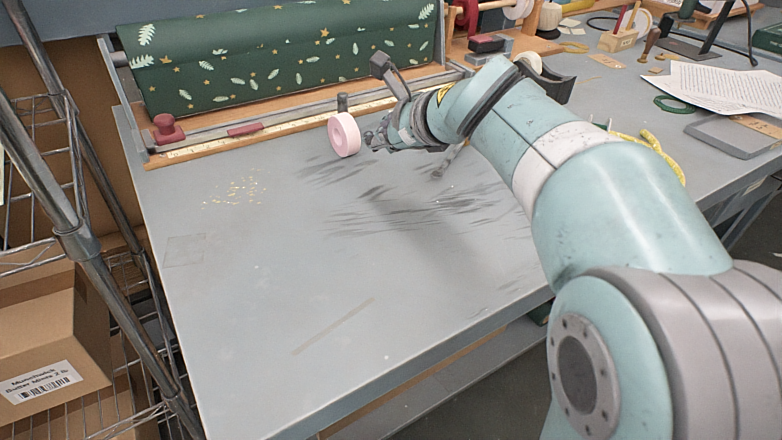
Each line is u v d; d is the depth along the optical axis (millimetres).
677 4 1318
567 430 188
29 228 1086
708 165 714
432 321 465
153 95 710
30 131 949
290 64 803
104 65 944
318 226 577
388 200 623
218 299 481
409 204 617
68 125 669
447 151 729
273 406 390
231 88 772
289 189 638
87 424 906
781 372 136
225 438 368
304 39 790
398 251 544
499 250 550
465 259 536
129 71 3172
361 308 476
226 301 479
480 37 969
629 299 158
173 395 746
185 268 515
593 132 229
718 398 133
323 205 611
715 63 1072
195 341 439
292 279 505
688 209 184
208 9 816
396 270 520
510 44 998
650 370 141
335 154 714
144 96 704
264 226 575
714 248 172
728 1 1017
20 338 652
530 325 1253
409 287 500
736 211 862
